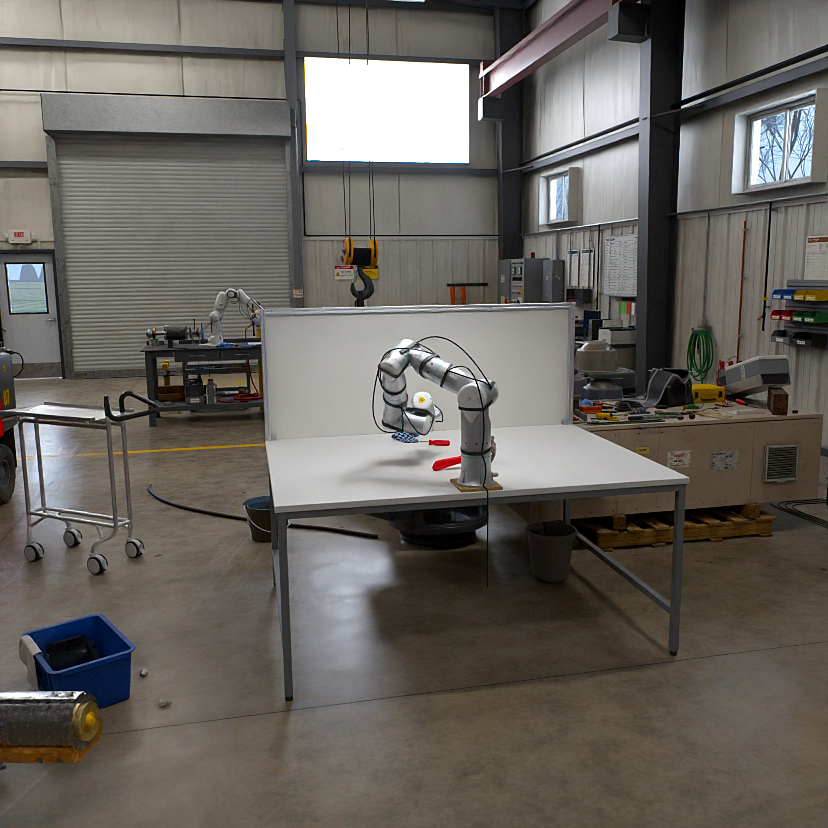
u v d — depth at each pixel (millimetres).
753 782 2712
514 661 3573
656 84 9420
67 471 7157
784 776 2742
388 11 13985
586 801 2625
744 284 8445
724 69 8848
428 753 2898
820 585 4385
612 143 11487
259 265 13979
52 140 12910
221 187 13659
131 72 13233
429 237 14611
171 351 9165
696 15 9289
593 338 10946
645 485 3429
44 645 3456
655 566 4695
